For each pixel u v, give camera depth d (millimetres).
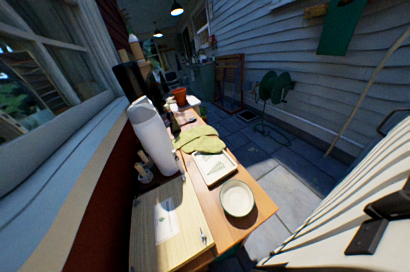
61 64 429
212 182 306
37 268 73
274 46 1245
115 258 191
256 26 1350
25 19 321
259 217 232
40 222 92
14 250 75
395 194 92
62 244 94
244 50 1708
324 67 878
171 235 206
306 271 168
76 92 1351
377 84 602
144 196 286
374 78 563
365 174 304
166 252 185
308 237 302
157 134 275
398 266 70
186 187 287
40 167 170
